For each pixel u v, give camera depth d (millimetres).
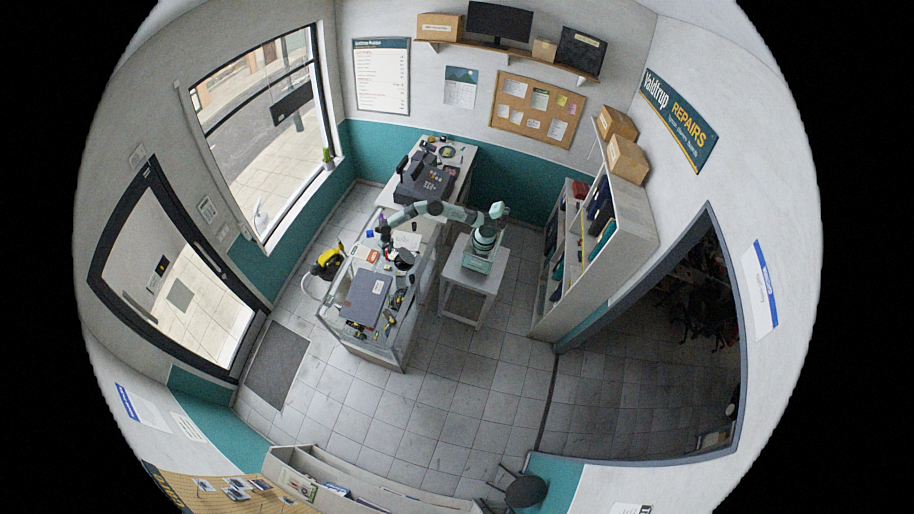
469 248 1836
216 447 810
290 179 3691
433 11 1682
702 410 1759
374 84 2424
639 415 1949
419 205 1621
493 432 1983
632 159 1362
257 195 3472
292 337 2343
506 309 2723
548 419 2043
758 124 339
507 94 2163
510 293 2833
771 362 199
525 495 1156
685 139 951
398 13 1744
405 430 1959
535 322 2535
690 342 2417
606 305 1690
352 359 2308
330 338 2402
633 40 1285
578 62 1599
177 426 611
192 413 943
